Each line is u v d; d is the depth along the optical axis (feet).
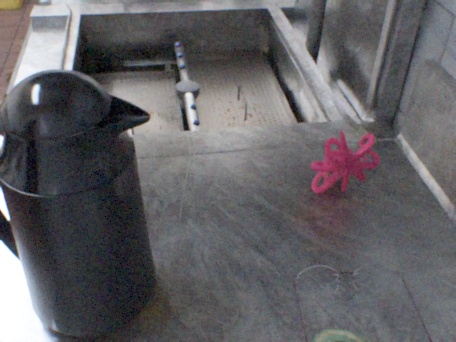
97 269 1.600
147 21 4.273
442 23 2.495
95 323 1.736
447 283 2.082
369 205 2.439
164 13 4.254
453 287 2.067
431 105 2.517
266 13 4.401
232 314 1.935
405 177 2.614
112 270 1.637
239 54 4.591
